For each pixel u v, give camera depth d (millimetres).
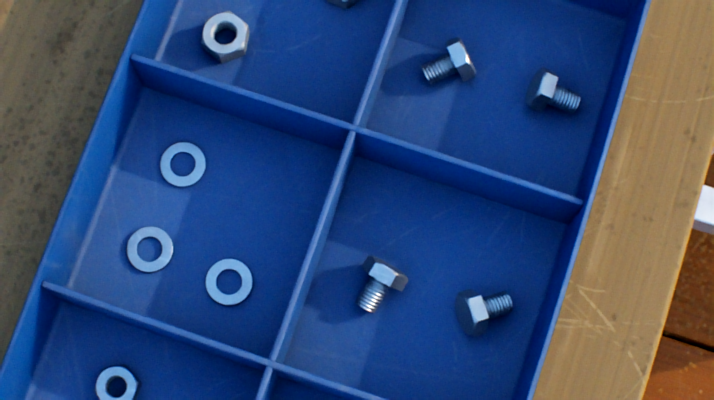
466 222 558
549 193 522
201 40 568
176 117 569
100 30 583
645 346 549
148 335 547
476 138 567
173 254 555
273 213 559
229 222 558
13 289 555
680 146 570
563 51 576
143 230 555
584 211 517
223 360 544
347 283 552
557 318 508
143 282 552
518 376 541
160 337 546
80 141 571
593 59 575
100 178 552
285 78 573
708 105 574
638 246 559
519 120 568
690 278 1365
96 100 575
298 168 564
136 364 544
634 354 548
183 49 577
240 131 568
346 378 542
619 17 578
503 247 555
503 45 577
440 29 578
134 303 550
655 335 550
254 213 559
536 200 536
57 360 544
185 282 552
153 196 561
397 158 546
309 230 557
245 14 580
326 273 553
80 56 580
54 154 570
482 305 533
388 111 570
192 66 575
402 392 541
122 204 560
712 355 1346
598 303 553
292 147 566
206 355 545
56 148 570
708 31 582
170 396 541
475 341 546
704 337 1350
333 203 532
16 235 561
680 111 573
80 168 522
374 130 568
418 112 569
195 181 560
